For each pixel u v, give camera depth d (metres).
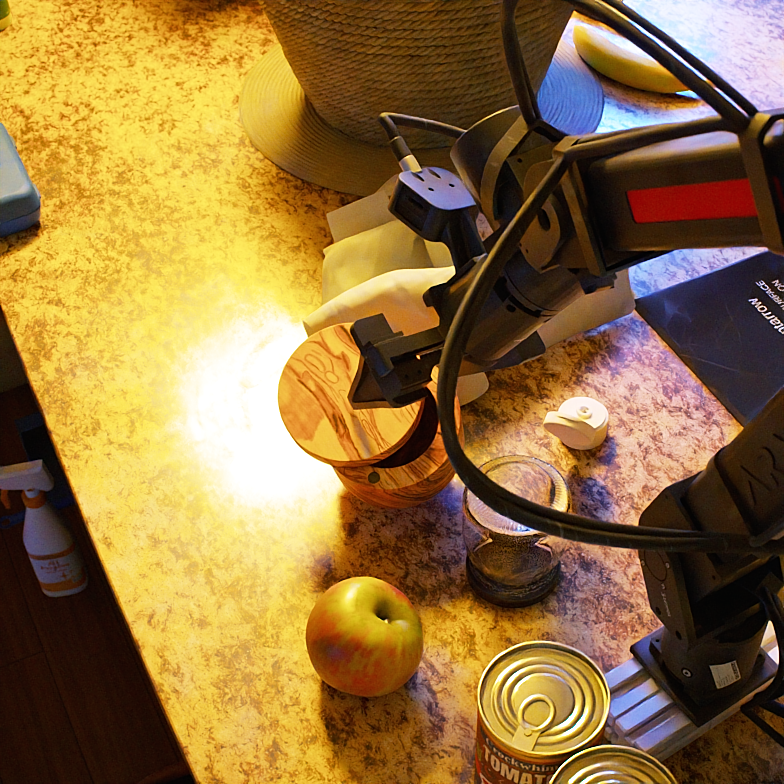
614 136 0.602
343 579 0.884
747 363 1.015
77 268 1.130
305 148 1.242
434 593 0.874
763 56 1.360
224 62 1.371
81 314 1.086
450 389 0.597
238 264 1.126
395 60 1.117
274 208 1.181
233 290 1.101
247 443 0.976
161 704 0.834
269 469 0.957
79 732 1.827
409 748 0.790
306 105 1.297
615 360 1.028
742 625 0.738
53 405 1.010
